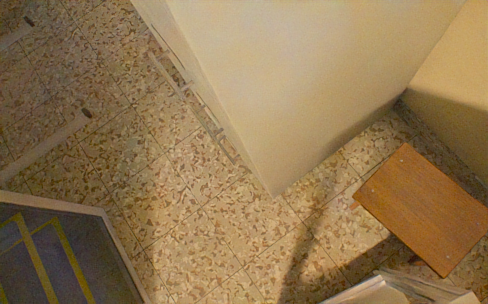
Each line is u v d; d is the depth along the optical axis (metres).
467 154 1.235
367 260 1.338
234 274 1.390
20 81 1.762
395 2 0.550
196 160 1.532
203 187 1.497
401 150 1.160
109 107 1.657
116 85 1.682
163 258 1.443
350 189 1.414
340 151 1.458
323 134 1.026
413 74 1.136
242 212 1.448
